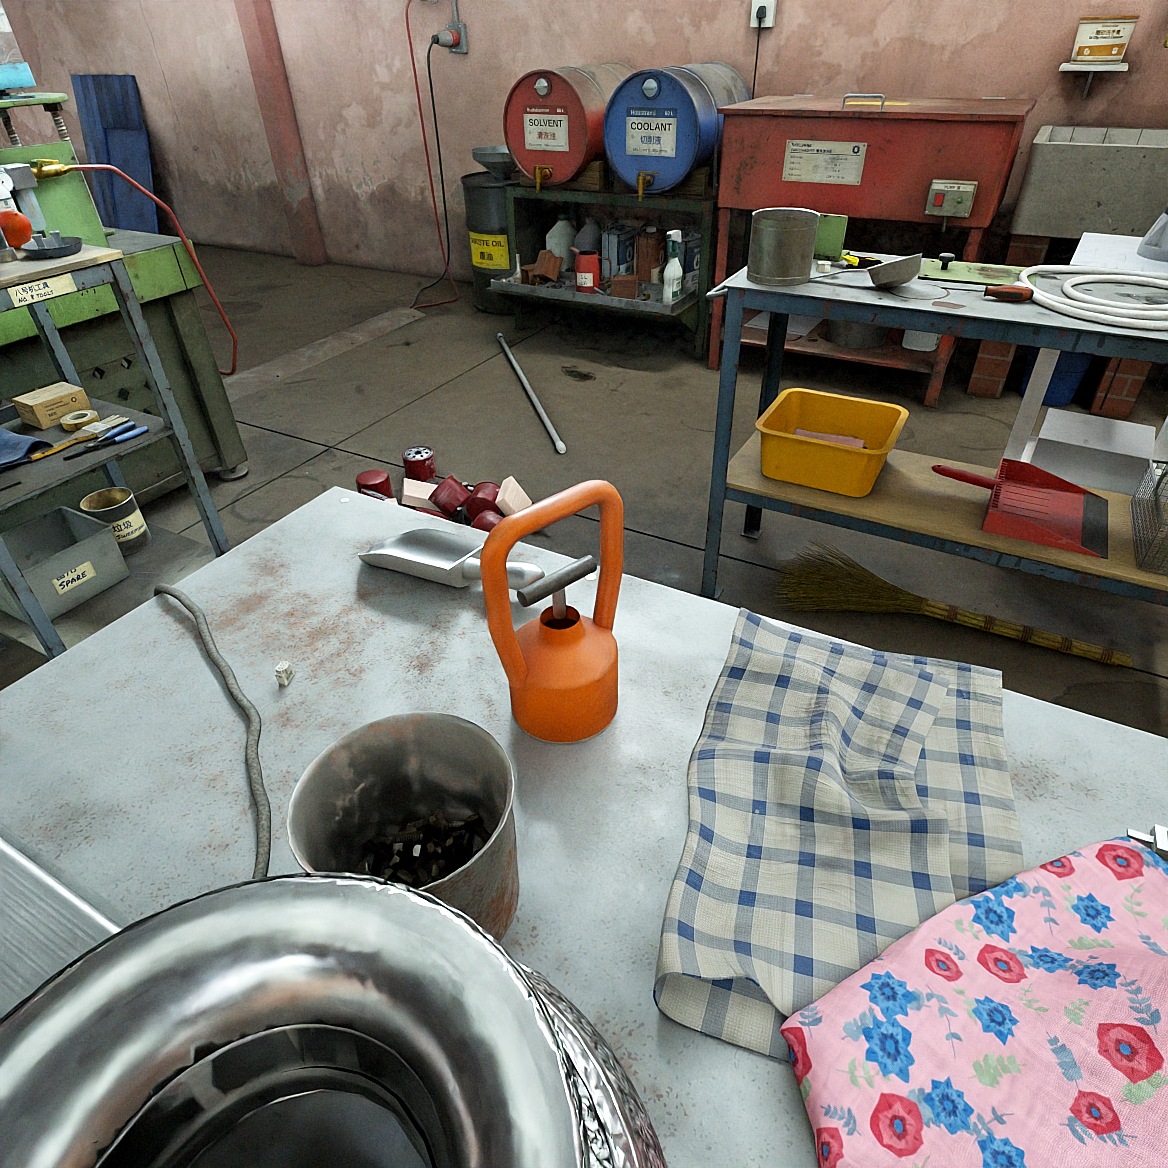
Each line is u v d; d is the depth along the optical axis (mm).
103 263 1379
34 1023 181
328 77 3920
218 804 434
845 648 528
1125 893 373
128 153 4784
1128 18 2290
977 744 456
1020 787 432
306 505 706
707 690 499
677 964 331
